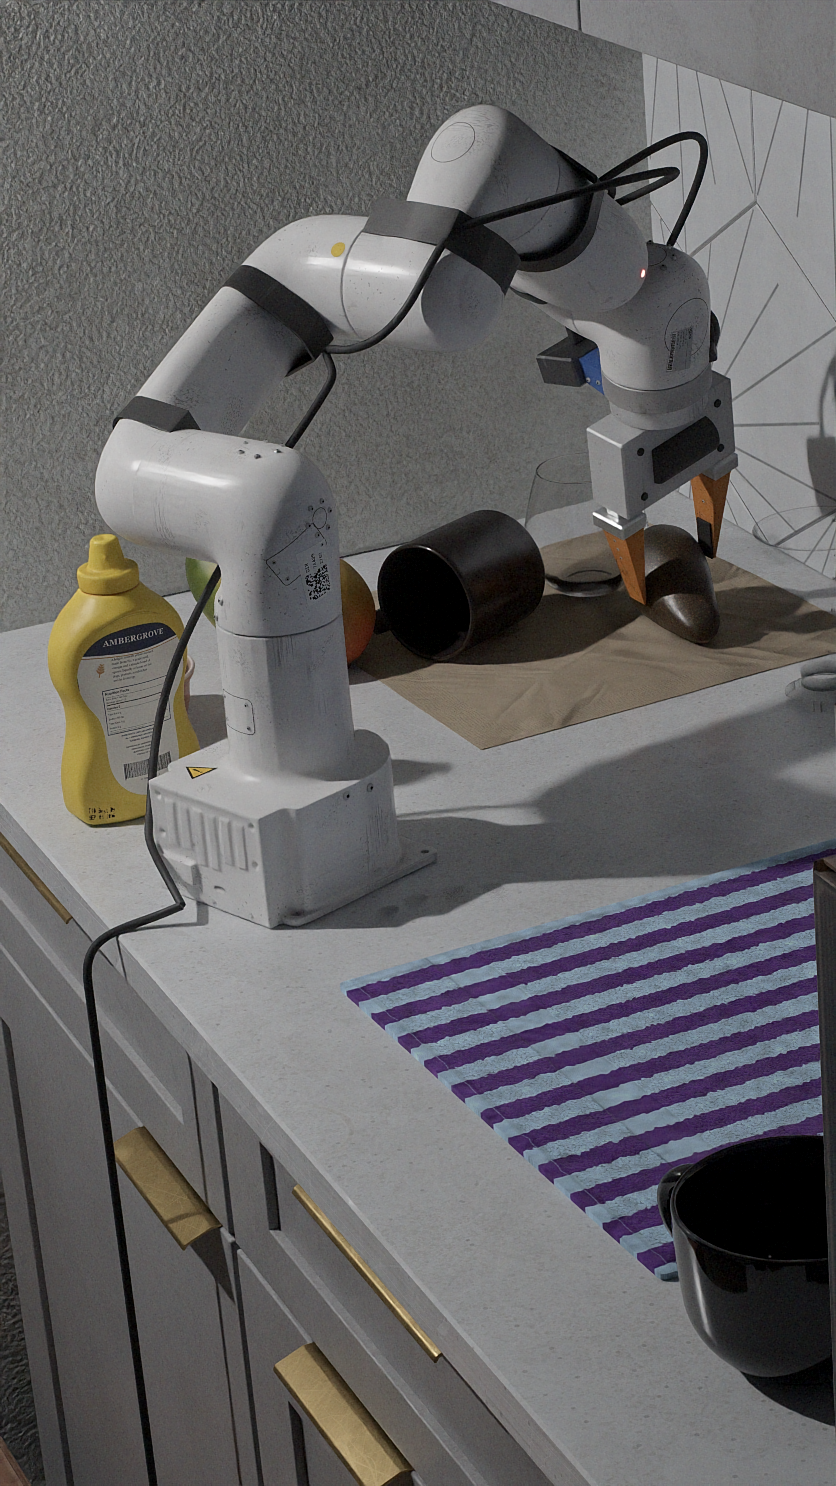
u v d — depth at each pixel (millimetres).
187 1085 2214
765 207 2626
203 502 2139
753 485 2749
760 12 1888
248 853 2159
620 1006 2027
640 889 2181
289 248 2269
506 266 2232
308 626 2152
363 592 2547
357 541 2801
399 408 2778
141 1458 2602
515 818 2297
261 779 2188
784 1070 1940
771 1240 1719
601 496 2501
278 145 2664
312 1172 1902
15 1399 2937
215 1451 2387
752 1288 1613
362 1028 2037
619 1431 1635
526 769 2371
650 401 2440
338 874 2187
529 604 2586
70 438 2675
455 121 2243
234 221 2670
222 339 2245
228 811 2159
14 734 2505
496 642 2595
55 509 2689
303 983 2097
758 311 2674
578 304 2346
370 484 2789
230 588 2149
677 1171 1718
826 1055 1427
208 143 2641
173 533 2165
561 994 2047
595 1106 1919
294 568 2133
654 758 2370
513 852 2247
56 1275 2735
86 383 2665
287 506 2120
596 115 2762
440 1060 1984
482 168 2218
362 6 2654
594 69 2748
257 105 2647
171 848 2217
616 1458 1615
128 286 2653
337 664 2178
